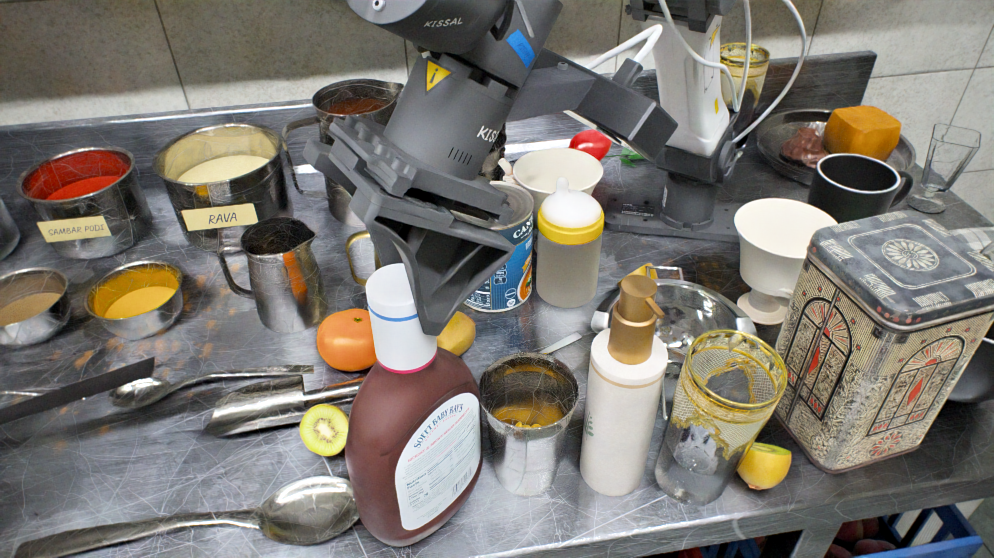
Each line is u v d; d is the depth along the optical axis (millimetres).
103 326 750
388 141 367
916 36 1053
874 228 544
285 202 866
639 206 887
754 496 574
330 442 597
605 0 941
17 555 544
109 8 847
